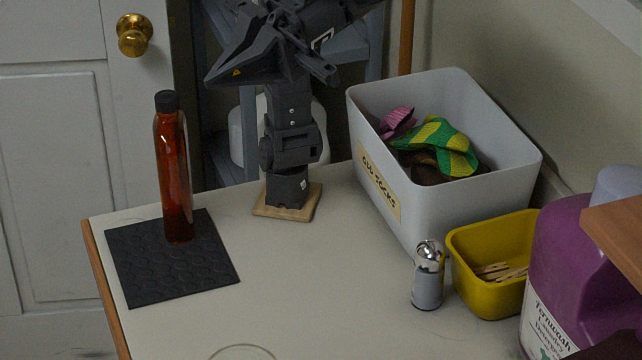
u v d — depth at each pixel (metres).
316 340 1.298
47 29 1.851
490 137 1.494
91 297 2.245
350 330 1.312
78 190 2.073
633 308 1.139
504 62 1.505
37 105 1.947
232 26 1.938
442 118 1.489
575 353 1.100
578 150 1.363
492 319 1.319
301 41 0.978
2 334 2.280
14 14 1.828
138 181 2.068
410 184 1.326
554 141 1.418
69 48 1.878
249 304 1.349
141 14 1.851
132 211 1.502
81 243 2.154
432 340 1.298
